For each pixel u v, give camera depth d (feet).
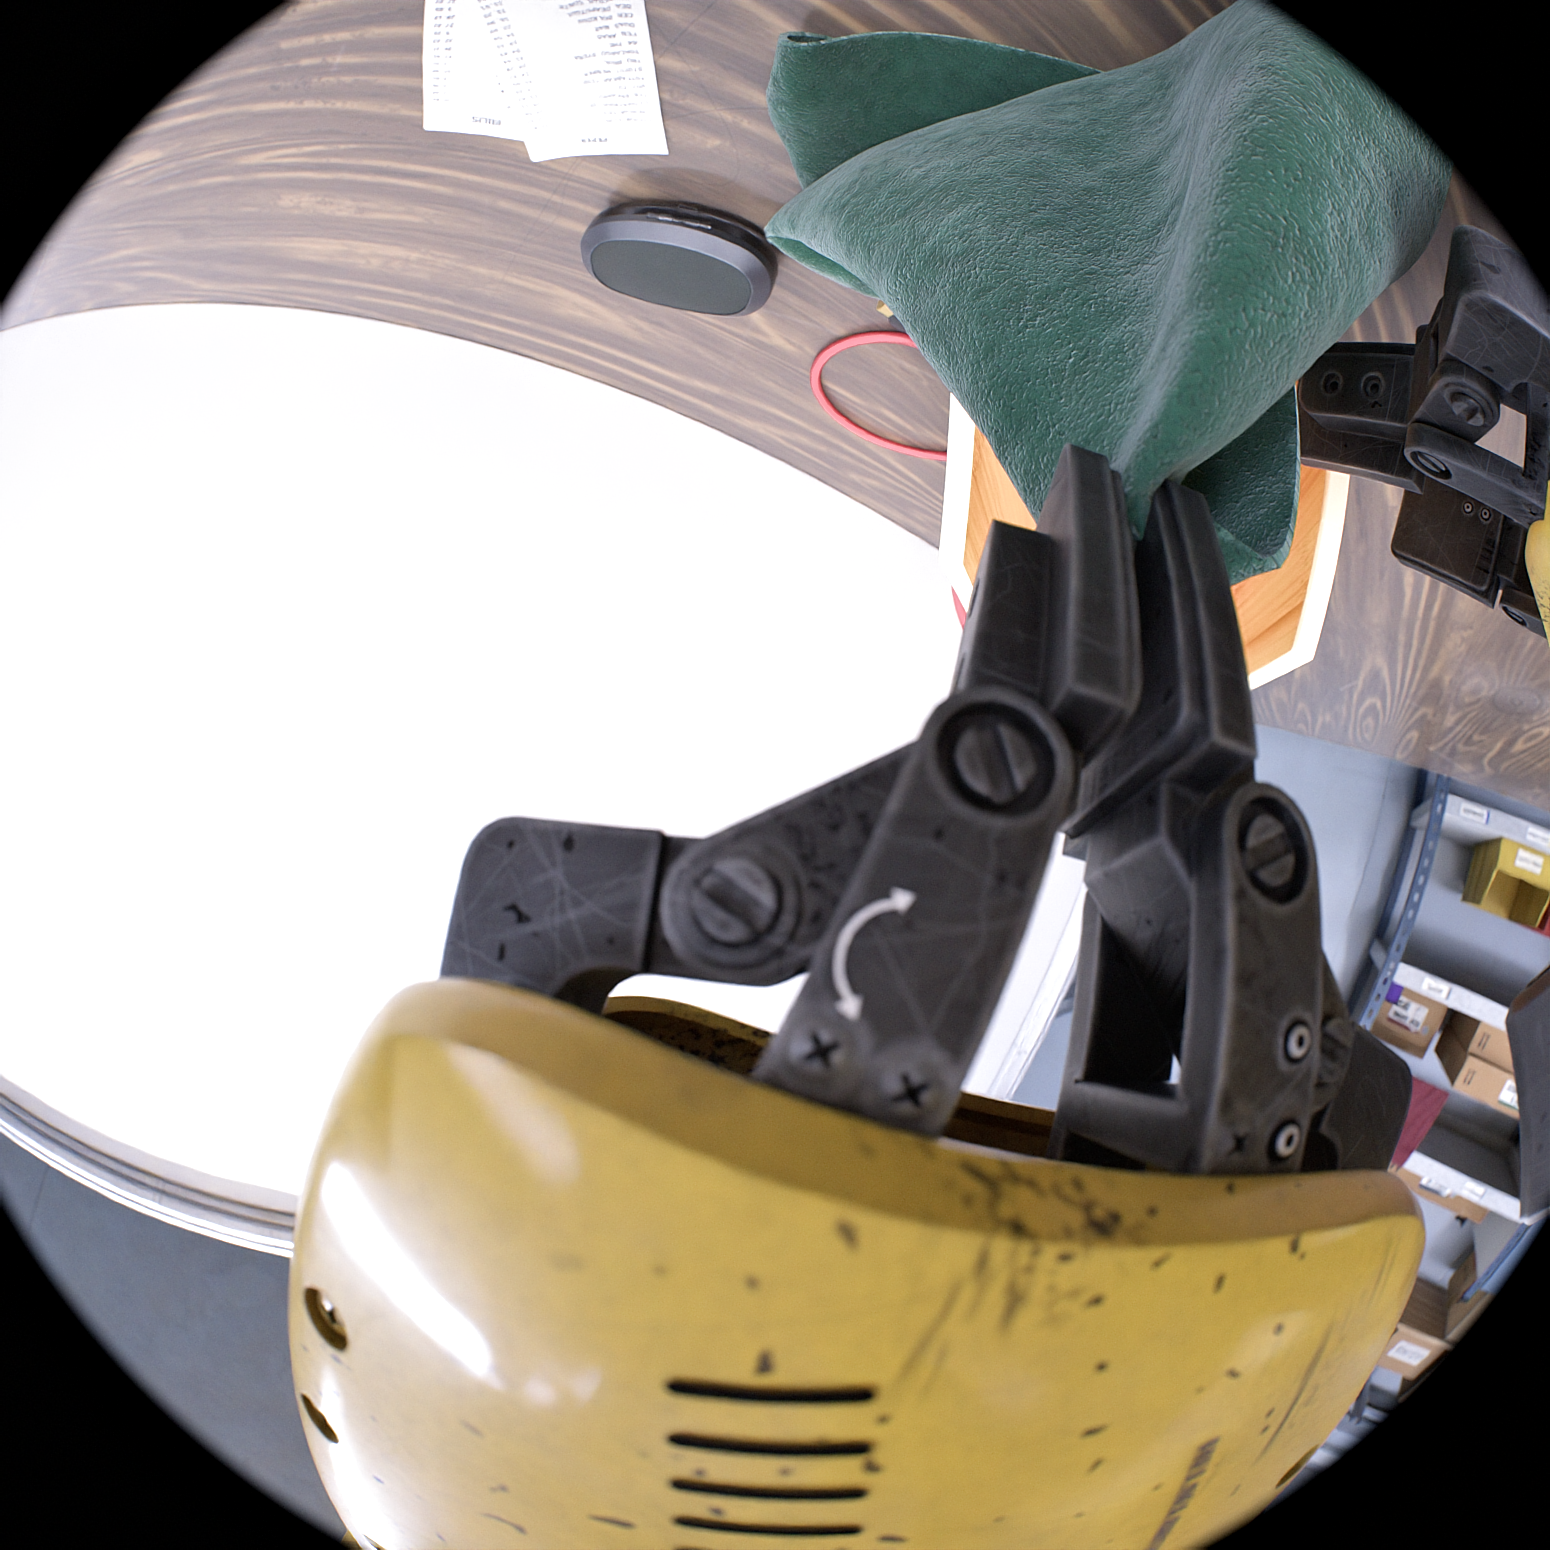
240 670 0.730
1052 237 0.177
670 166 0.369
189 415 0.492
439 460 0.860
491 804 1.090
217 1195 0.681
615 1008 0.204
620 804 1.249
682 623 1.225
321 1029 0.931
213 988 0.751
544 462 0.974
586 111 0.265
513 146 0.305
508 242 0.505
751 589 1.291
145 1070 0.584
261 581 0.717
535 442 0.952
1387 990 1.751
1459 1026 1.258
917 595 1.561
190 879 0.708
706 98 0.258
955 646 1.691
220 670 0.701
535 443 0.953
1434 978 1.426
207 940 0.741
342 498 0.773
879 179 0.243
